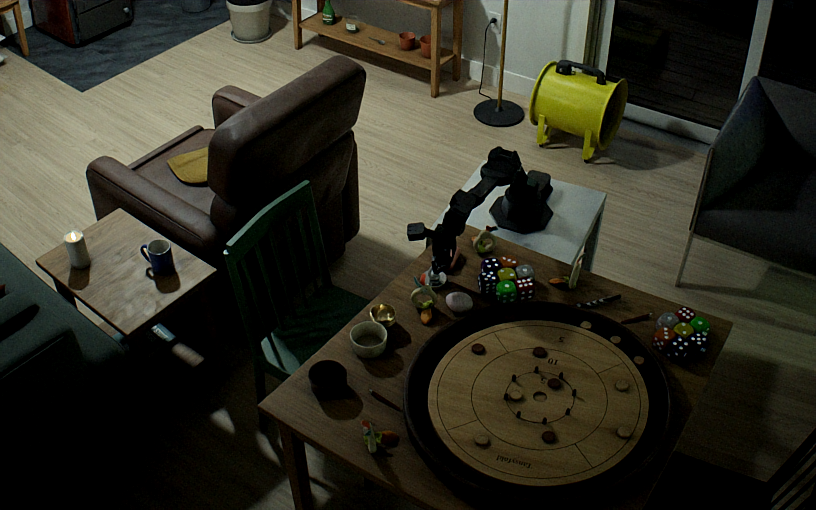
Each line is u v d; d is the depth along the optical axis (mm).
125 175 2844
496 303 2112
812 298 2976
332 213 3101
